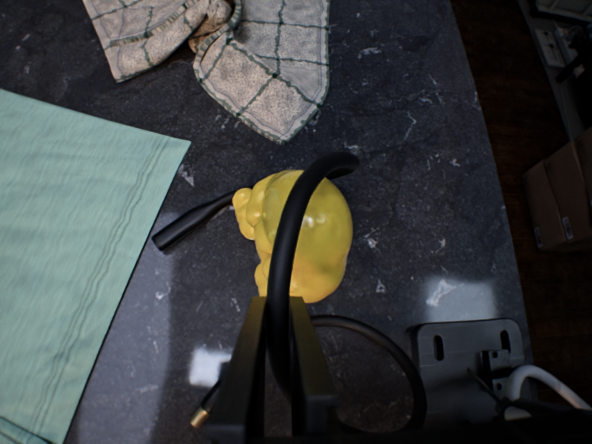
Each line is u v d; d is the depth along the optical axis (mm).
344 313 231
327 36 307
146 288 227
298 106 276
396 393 216
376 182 266
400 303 236
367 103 290
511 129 1230
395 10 333
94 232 234
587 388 934
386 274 242
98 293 221
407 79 303
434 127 288
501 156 1185
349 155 158
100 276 224
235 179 258
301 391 55
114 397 202
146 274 230
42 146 253
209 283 231
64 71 281
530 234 1092
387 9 332
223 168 260
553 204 1010
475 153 282
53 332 210
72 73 280
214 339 220
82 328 212
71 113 265
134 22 288
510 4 1484
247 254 240
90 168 250
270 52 296
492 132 1217
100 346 210
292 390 83
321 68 294
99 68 284
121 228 237
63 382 200
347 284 238
